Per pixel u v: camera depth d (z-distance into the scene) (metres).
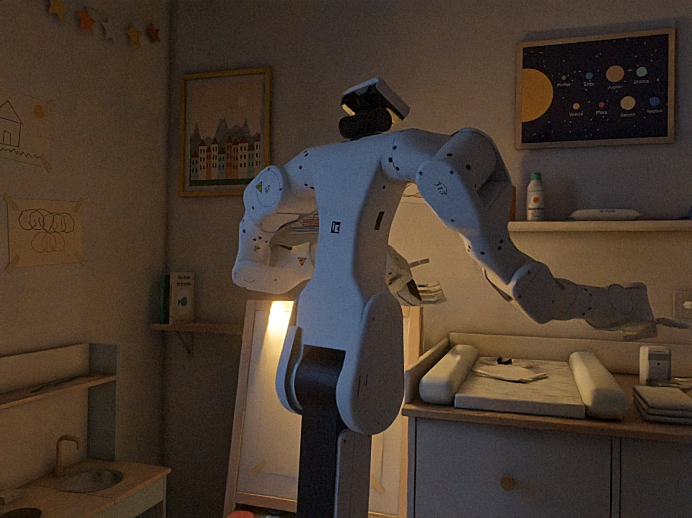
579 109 1.974
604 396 1.312
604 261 1.957
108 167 2.149
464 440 1.406
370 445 1.128
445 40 2.135
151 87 2.383
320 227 1.167
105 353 2.006
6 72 1.730
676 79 1.899
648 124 1.908
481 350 2.056
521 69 2.035
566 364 1.882
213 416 2.409
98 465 1.951
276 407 1.902
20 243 1.783
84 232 2.039
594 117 1.959
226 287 2.400
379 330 1.064
